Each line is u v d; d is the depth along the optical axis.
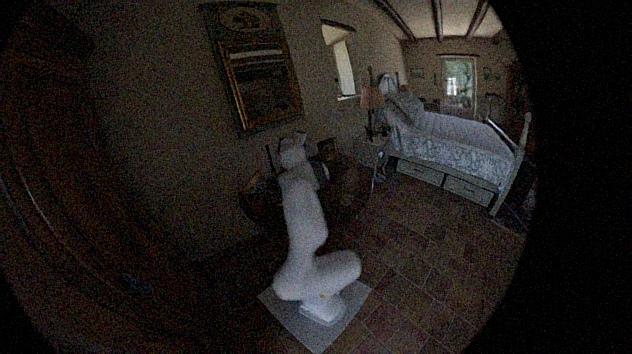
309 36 1.006
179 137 0.864
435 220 0.711
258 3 0.707
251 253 1.293
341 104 1.391
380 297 0.513
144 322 0.207
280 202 0.813
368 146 1.425
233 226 1.241
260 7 0.740
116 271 0.263
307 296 0.251
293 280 0.273
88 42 0.244
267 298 0.486
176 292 0.517
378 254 0.827
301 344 0.430
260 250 1.304
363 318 0.442
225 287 0.977
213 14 0.649
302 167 0.473
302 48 1.020
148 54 0.604
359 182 0.806
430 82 1.861
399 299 0.412
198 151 0.944
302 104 1.145
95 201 0.329
